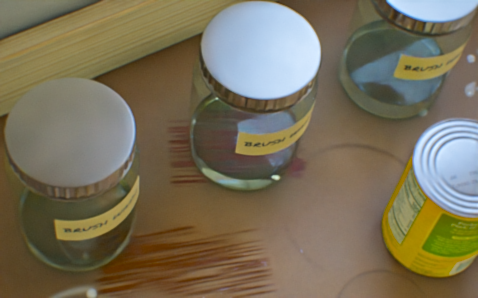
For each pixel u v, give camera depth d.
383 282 0.761
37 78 0.782
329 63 0.853
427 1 0.726
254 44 0.693
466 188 0.689
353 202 0.791
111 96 0.663
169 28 0.823
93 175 0.633
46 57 0.766
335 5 0.884
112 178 0.642
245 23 0.701
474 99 0.849
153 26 0.808
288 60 0.690
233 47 0.691
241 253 0.761
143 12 0.785
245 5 0.709
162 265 0.750
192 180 0.787
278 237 0.770
